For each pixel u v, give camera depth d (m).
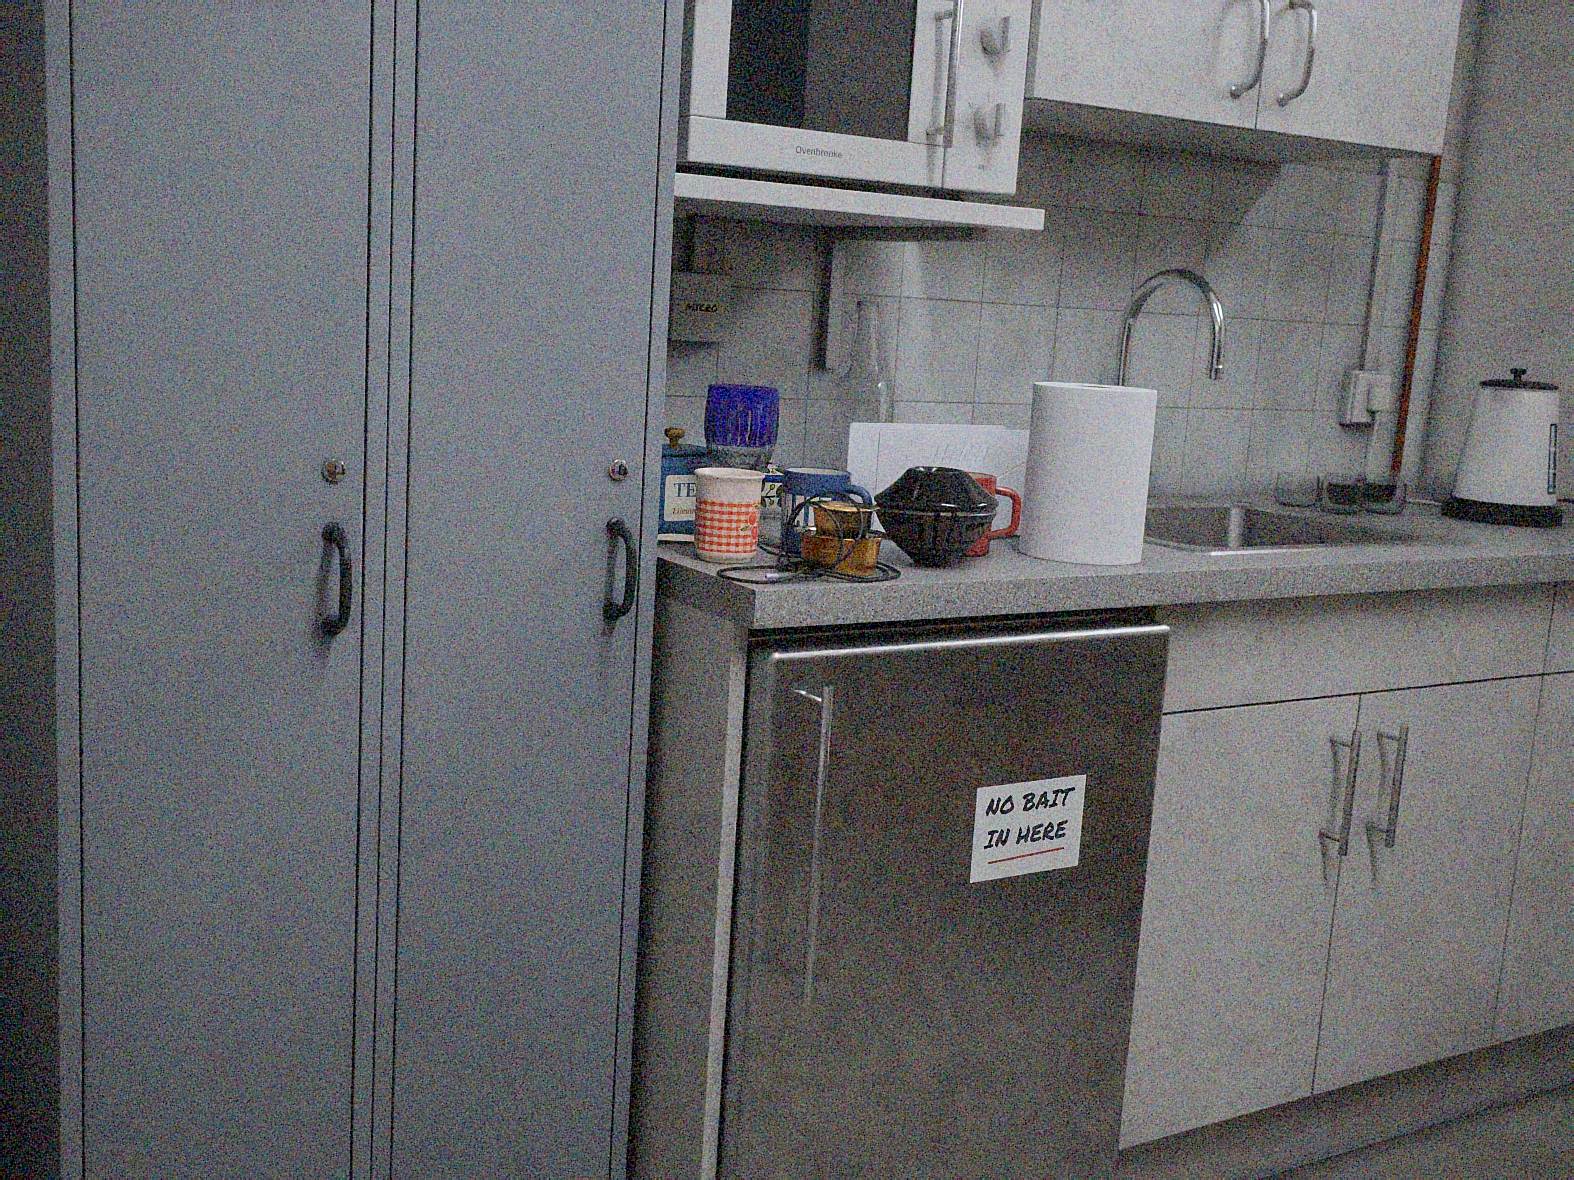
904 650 1.816
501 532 1.731
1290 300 2.912
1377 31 2.470
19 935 1.770
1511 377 3.018
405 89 1.599
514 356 1.704
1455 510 2.755
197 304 1.536
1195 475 2.870
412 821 1.738
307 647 1.647
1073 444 1.996
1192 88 2.306
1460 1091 2.689
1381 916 2.397
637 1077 1.970
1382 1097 2.585
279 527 1.611
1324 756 2.270
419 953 1.769
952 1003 1.944
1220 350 2.463
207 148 1.516
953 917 1.921
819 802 1.739
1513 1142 2.624
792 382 2.418
